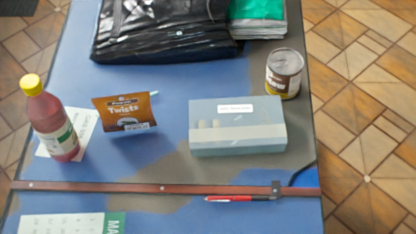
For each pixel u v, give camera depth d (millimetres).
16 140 2119
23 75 2349
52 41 2481
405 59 2297
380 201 1866
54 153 931
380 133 2053
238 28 1106
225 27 1063
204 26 1060
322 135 2061
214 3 1070
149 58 1093
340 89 2205
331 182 1925
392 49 2339
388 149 2004
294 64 982
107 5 1160
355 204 1863
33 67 2378
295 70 972
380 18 2472
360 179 1927
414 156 1977
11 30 2547
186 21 1060
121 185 924
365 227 1806
